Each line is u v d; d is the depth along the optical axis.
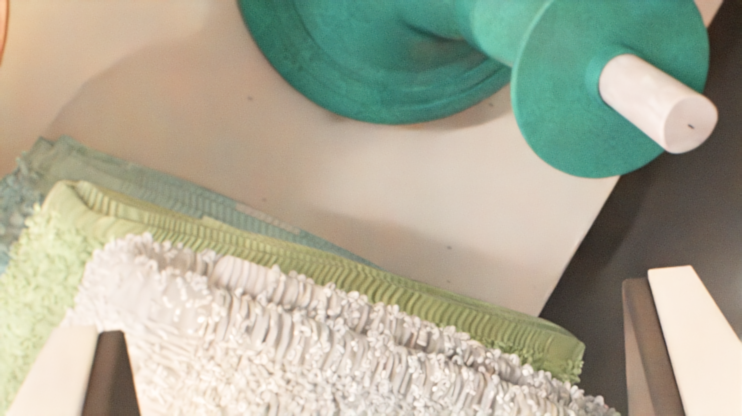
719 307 0.713
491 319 0.536
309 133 0.557
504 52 0.476
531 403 0.510
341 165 0.566
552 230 0.607
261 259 0.501
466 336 0.511
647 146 0.462
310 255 0.516
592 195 0.608
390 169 0.573
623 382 0.742
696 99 0.420
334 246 0.556
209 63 0.535
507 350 0.542
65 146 0.512
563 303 0.786
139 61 0.526
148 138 0.537
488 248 0.600
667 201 0.755
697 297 0.143
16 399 0.137
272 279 0.473
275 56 0.533
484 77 0.564
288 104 0.550
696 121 0.423
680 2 0.449
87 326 0.145
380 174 0.573
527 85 0.441
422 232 0.587
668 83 0.426
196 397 0.460
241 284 0.469
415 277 0.593
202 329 0.456
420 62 0.548
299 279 0.479
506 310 0.554
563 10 0.437
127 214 0.483
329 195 0.568
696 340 0.137
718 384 0.132
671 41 0.452
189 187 0.530
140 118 0.533
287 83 0.547
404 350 0.490
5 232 0.504
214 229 0.497
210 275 0.476
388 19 0.526
